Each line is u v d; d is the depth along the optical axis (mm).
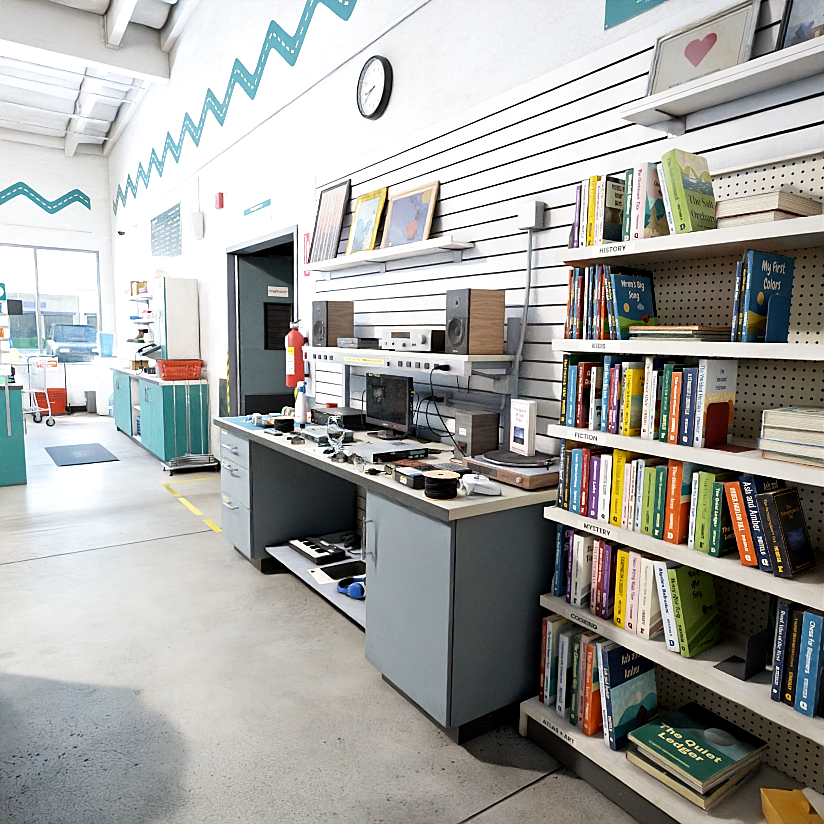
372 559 2392
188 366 6311
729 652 1748
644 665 1976
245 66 5115
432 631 2085
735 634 1856
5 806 1816
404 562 2205
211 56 5805
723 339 1715
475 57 2807
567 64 2357
